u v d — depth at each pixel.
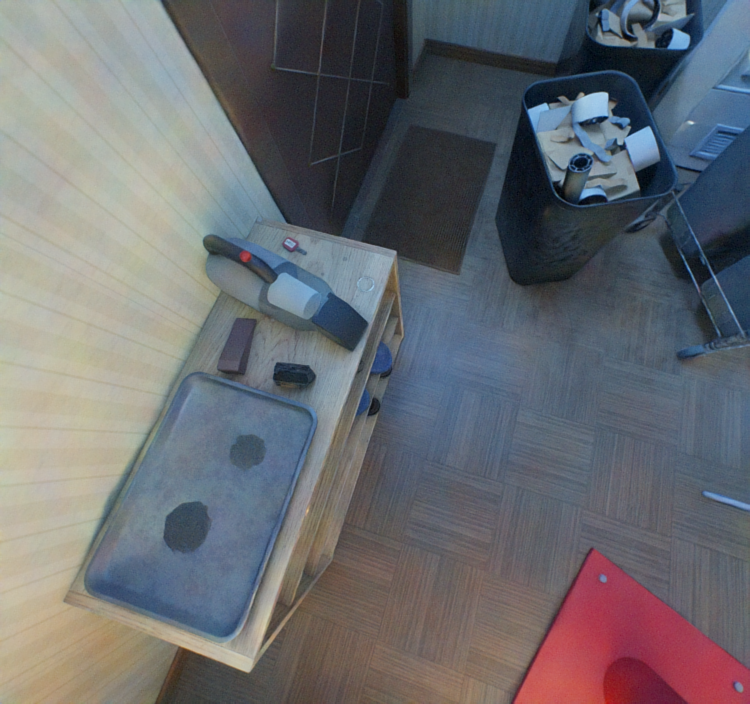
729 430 1.140
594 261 1.332
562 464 1.122
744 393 1.173
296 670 0.983
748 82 1.142
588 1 1.027
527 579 1.031
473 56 1.628
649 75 1.034
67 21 0.377
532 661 0.971
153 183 0.512
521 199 1.059
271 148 0.730
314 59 0.869
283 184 0.809
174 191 0.549
